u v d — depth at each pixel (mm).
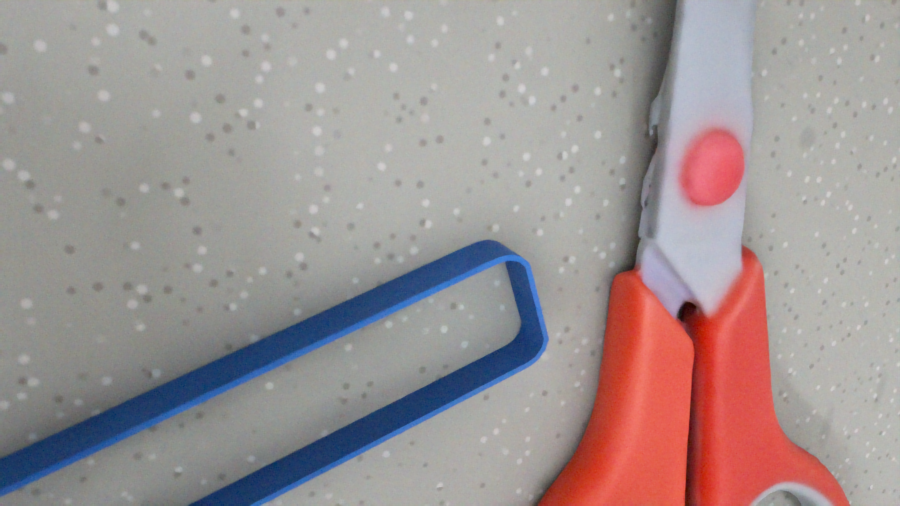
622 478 171
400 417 148
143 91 114
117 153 116
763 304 171
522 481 173
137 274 123
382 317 137
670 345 163
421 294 139
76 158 113
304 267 134
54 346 121
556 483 174
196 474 139
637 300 158
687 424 175
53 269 117
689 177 151
